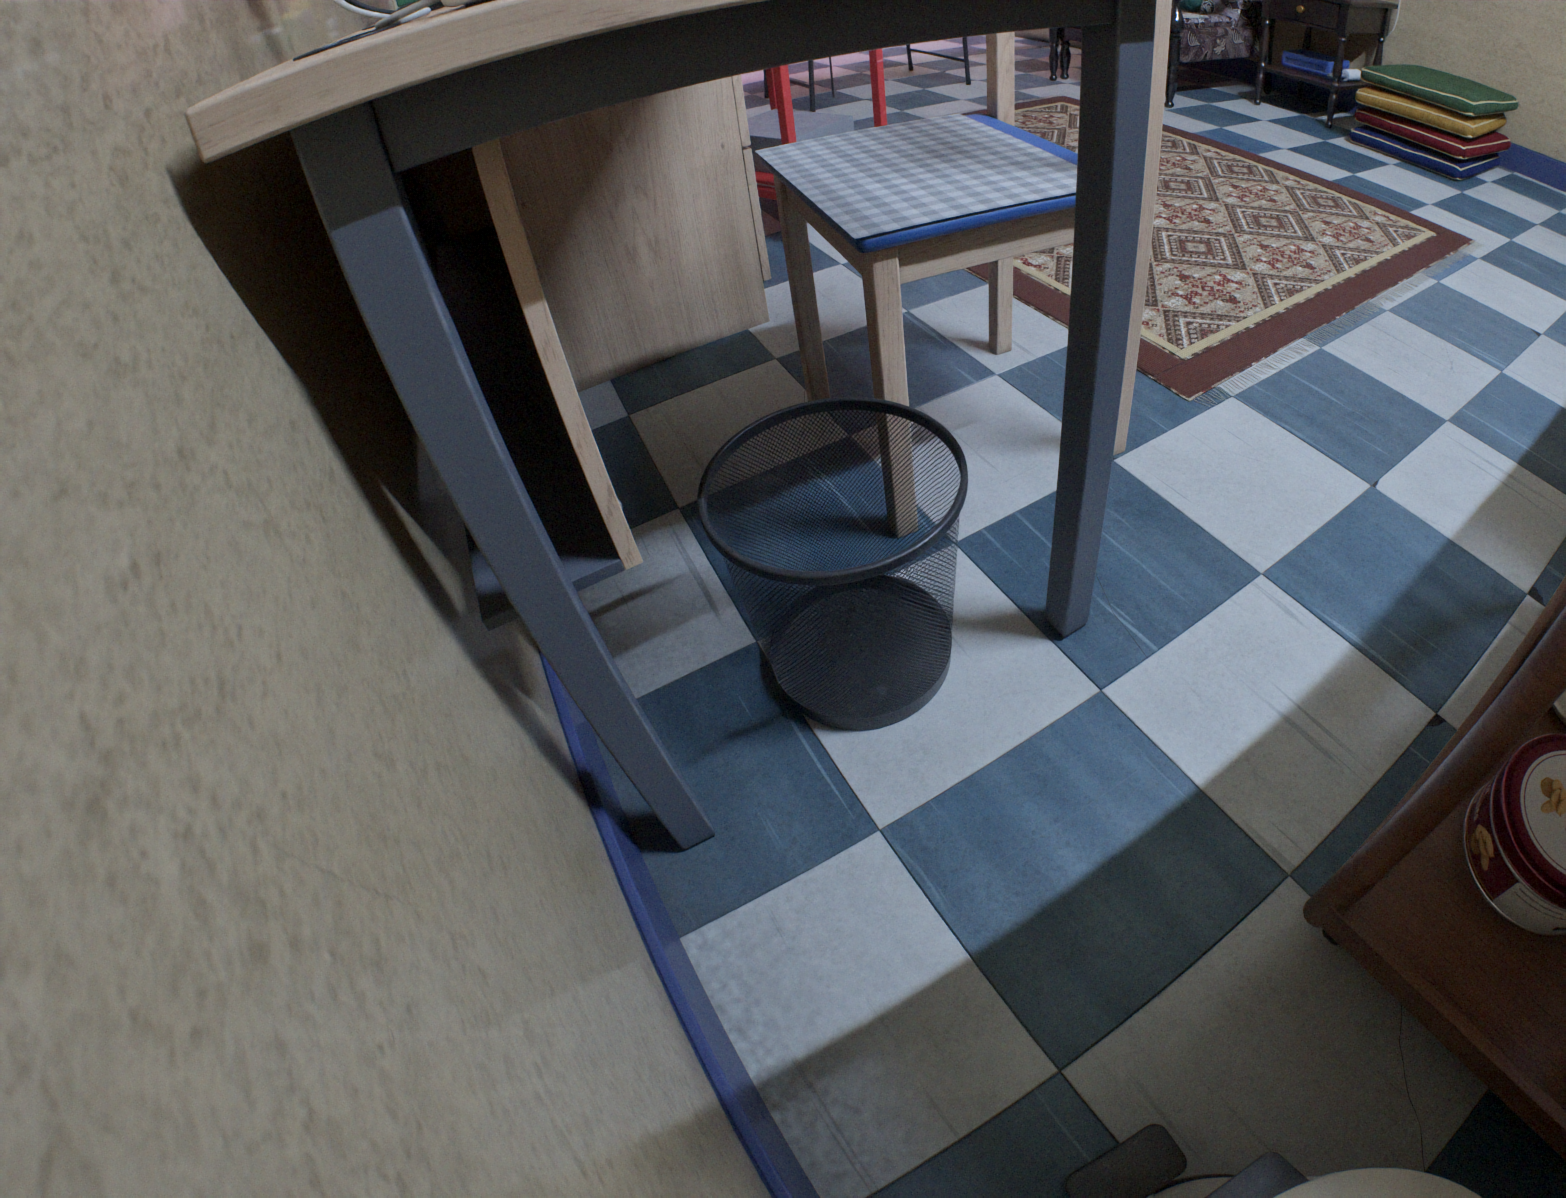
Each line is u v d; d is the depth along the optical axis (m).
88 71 0.154
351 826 0.206
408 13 0.324
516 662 0.636
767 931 0.645
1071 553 0.819
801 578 0.626
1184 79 3.426
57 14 0.133
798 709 0.842
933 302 1.595
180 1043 0.083
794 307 1.192
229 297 0.260
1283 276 1.664
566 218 1.205
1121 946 0.622
